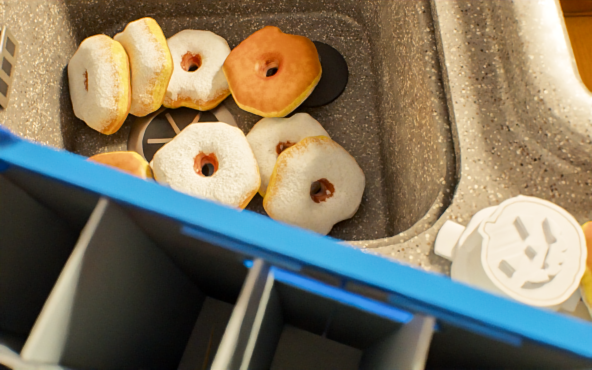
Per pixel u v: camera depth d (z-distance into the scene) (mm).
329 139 450
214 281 223
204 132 449
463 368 209
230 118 529
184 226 137
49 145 467
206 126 453
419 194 383
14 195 176
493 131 323
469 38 349
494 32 346
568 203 305
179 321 248
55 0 492
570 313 281
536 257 258
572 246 260
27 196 183
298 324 262
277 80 480
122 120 485
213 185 434
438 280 124
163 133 525
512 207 269
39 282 207
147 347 213
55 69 487
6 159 138
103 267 151
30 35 445
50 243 206
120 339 181
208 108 522
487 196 308
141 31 481
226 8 566
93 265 145
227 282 213
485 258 258
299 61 482
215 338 277
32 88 444
